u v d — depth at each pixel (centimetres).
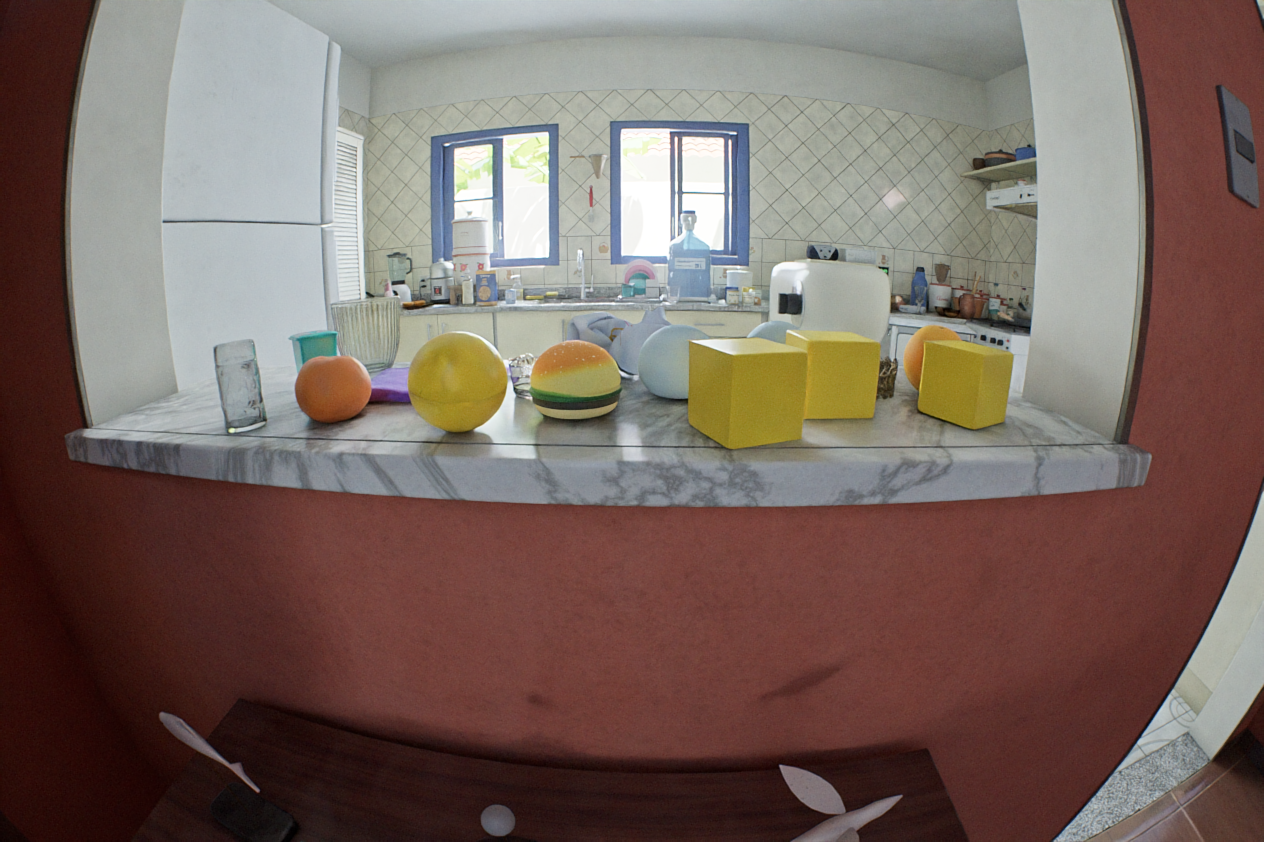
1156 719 78.1
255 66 69.3
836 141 302.6
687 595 36.0
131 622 44.0
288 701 43.8
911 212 312.7
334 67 95.6
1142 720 42.4
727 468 29.8
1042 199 38.3
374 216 331.7
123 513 38.3
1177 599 35.6
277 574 38.1
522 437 34.2
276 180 85.1
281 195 87.7
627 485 30.4
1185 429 29.9
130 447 32.2
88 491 38.2
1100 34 23.1
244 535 37.2
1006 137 268.8
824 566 34.8
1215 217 23.8
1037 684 38.7
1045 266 39.6
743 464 29.8
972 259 318.2
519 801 36.3
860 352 36.3
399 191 326.1
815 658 37.4
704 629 36.8
